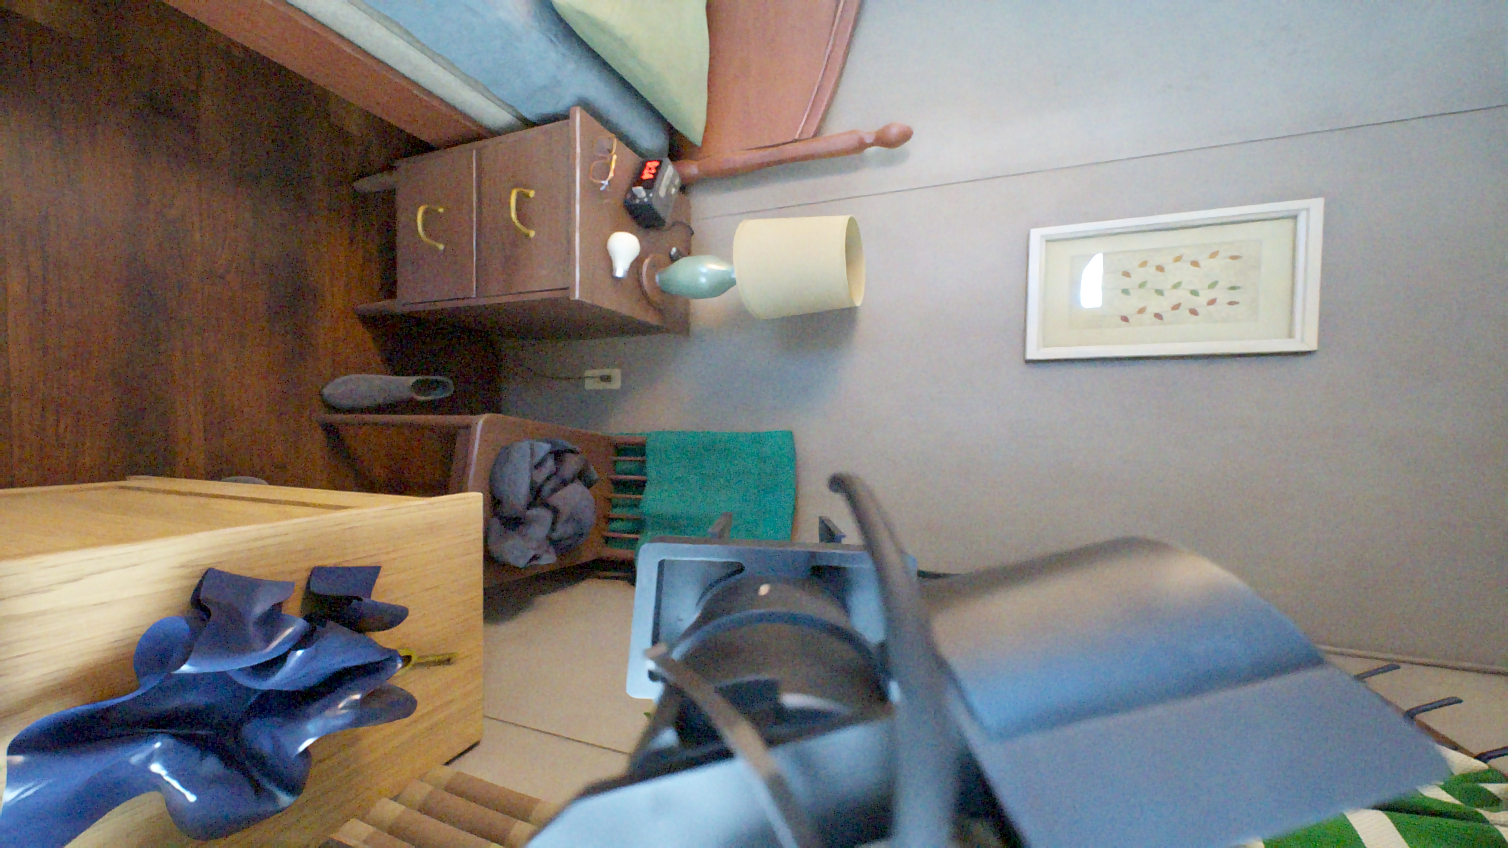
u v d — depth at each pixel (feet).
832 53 3.619
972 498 3.571
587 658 2.791
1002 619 0.321
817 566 0.660
